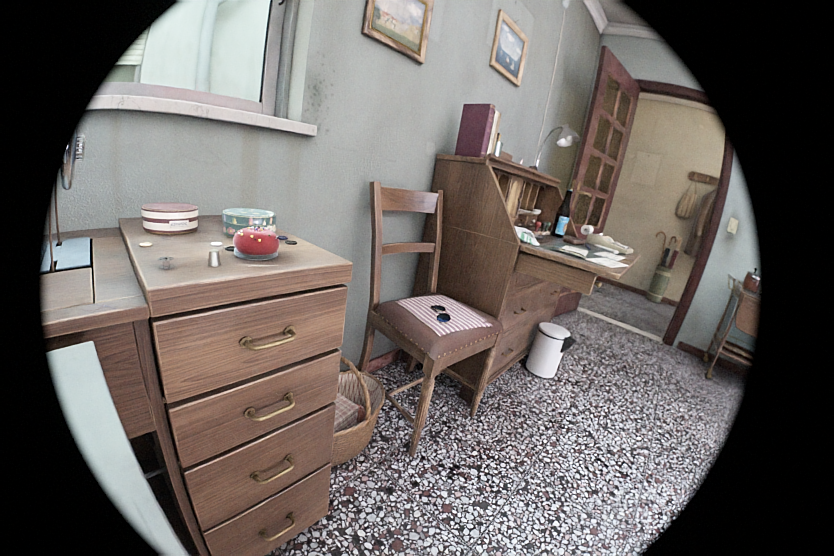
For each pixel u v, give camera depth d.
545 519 0.912
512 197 1.606
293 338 0.471
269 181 0.883
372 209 1.113
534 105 1.874
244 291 0.417
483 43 1.335
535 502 0.972
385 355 1.584
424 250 1.343
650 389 1.736
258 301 0.445
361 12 0.883
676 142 3.403
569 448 1.227
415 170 1.305
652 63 2.156
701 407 1.588
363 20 0.896
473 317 1.165
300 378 0.548
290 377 0.530
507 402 1.474
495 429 1.290
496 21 1.345
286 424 0.570
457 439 1.210
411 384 1.273
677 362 2.137
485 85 1.450
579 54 2.154
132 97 0.556
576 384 1.701
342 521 0.837
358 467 1.023
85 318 0.286
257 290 0.431
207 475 0.465
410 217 1.382
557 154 2.411
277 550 0.725
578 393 1.619
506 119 1.687
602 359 2.033
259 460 0.538
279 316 0.474
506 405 1.452
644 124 3.617
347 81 0.943
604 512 0.941
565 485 1.047
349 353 1.393
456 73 1.279
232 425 0.473
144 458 0.787
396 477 1.009
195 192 0.750
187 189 0.734
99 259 0.428
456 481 1.024
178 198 0.725
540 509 0.947
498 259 1.233
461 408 1.389
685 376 1.939
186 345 0.383
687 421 1.456
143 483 0.164
